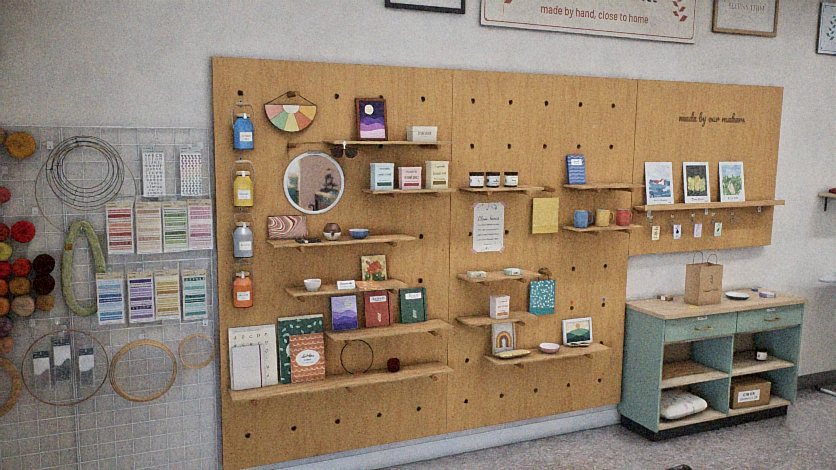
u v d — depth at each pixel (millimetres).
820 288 5260
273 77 3401
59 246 3176
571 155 4129
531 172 4053
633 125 4301
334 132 3558
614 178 4296
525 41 3990
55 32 3060
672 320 4227
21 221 3038
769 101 4727
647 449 4252
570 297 4280
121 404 3372
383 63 3672
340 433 3788
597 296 4362
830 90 5027
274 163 3457
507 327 4106
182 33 3265
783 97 4851
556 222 4127
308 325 3615
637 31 4265
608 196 4295
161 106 3270
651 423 4327
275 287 3540
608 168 4268
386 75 3628
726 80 4625
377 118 3611
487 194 3725
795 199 5030
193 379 3493
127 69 3192
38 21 3029
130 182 3259
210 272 3458
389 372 3757
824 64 4969
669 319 4217
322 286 3574
